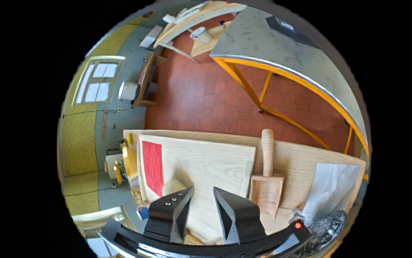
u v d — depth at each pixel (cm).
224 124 115.3
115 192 90.4
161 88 180.0
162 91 177.6
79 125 62.2
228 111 111.1
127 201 85.8
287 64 13.2
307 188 16.9
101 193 71.8
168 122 168.6
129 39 74.7
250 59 18.0
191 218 36.2
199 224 34.2
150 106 204.1
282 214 20.3
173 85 157.8
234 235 5.6
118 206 70.4
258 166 23.7
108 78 100.8
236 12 42.8
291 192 19.3
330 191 12.3
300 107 70.3
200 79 126.2
